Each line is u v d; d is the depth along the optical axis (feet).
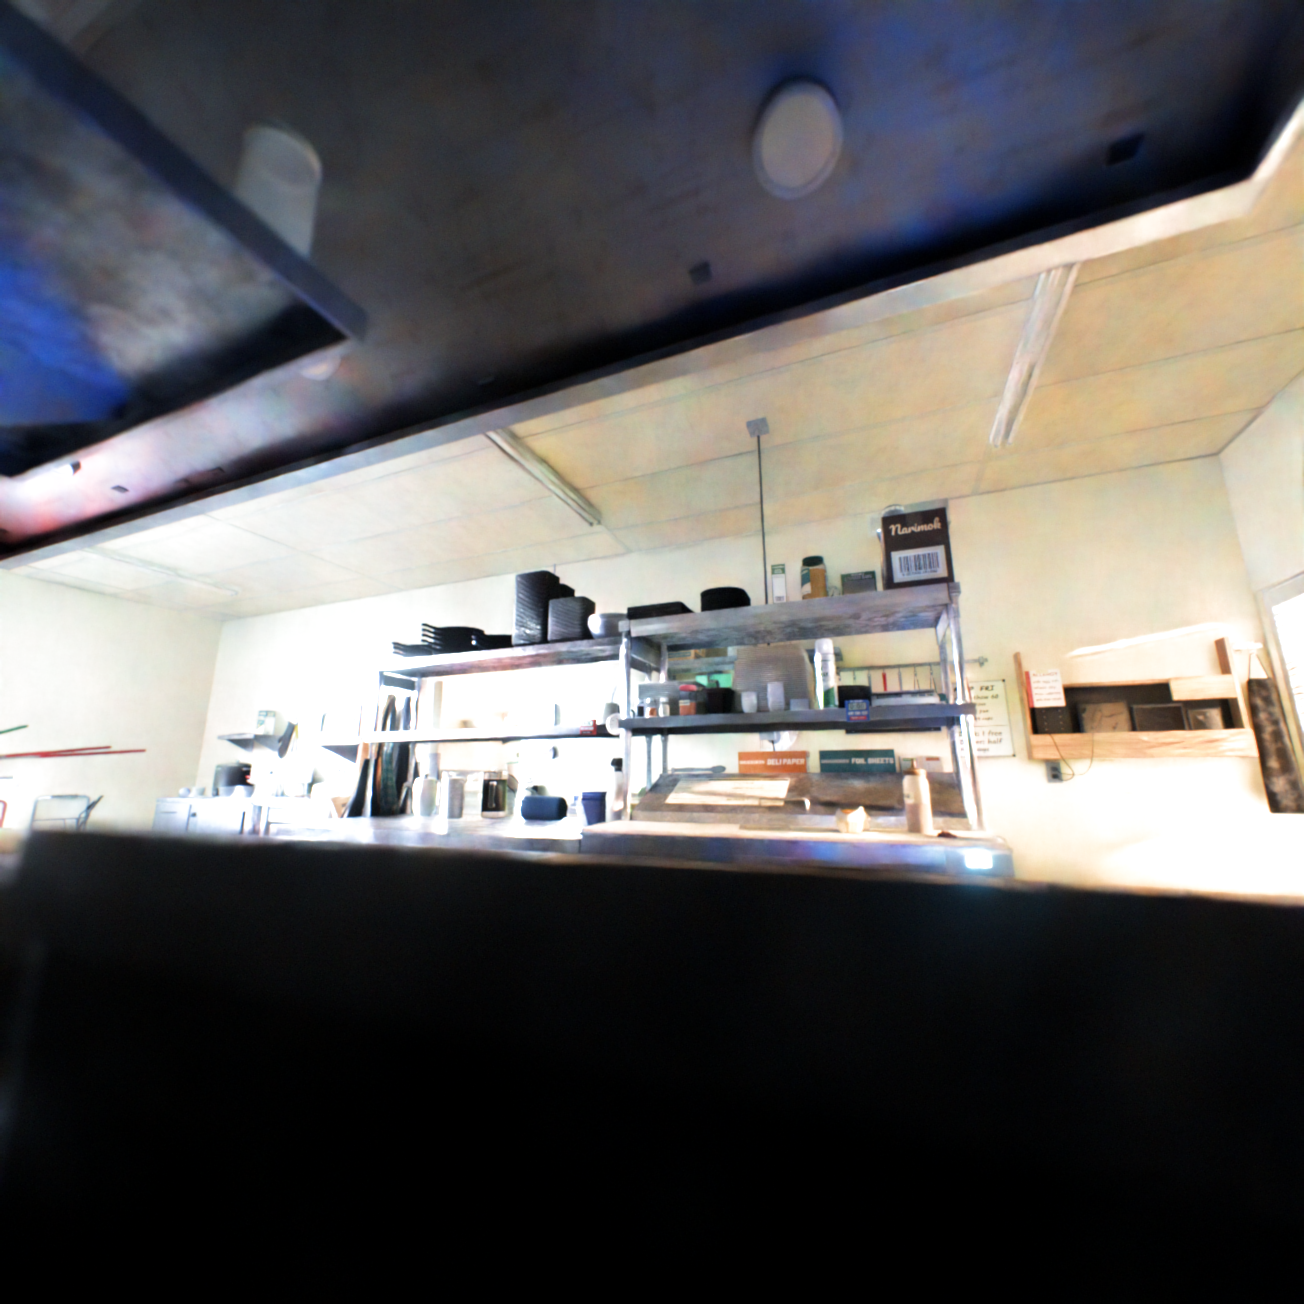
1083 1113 0.413
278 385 4.513
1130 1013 0.414
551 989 0.592
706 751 12.891
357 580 16.724
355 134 3.104
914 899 0.481
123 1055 0.902
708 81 2.719
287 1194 0.728
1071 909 0.439
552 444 9.868
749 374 8.158
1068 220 2.930
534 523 12.975
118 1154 0.863
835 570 12.557
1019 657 10.579
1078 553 10.809
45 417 2.222
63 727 16.730
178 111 3.144
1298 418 8.345
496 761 24.210
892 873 0.491
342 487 11.299
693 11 2.543
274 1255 0.718
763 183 2.916
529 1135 0.620
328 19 2.749
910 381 8.320
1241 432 9.573
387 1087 0.702
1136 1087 0.405
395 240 3.509
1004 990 0.445
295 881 0.764
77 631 17.209
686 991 0.539
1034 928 0.446
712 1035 0.522
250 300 1.944
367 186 3.296
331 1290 0.677
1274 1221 0.400
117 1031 0.919
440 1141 0.660
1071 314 7.114
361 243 3.554
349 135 3.112
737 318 3.569
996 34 2.460
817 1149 0.514
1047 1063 0.427
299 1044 0.769
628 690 7.102
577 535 13.639
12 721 15.757
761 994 0.513
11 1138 0.971
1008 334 7.434
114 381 2.340
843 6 2.463
